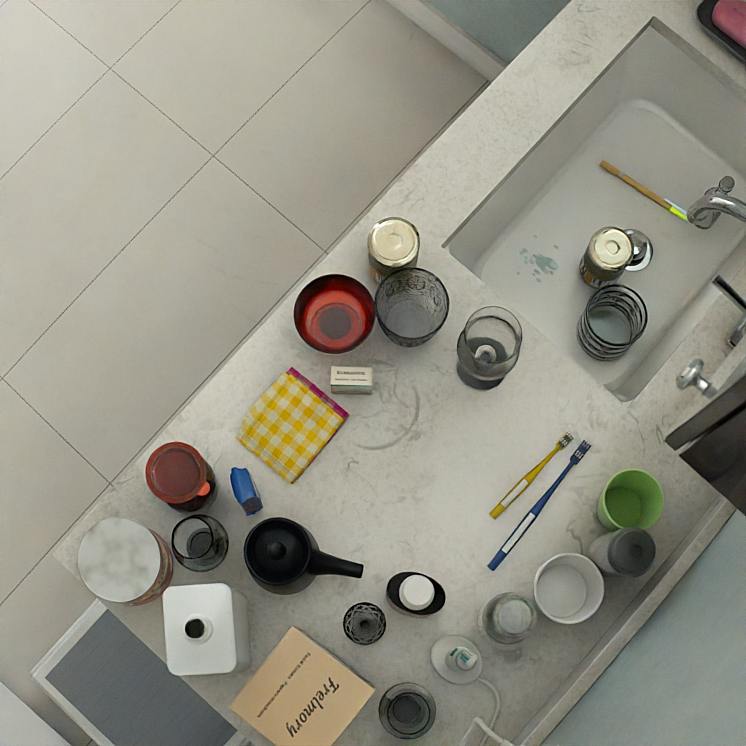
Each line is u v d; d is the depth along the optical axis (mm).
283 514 1496
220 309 2441
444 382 1528
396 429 1516
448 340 1539
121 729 2140
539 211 1747
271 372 1532
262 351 1538
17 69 2556
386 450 1511
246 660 1395
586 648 1459
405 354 1536
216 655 1282
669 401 1521
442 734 1440
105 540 1391
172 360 2420
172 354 2423
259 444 1506
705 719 841
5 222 2483
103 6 2584
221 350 2424
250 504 1436
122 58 2557
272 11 2576
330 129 2518
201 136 2517
